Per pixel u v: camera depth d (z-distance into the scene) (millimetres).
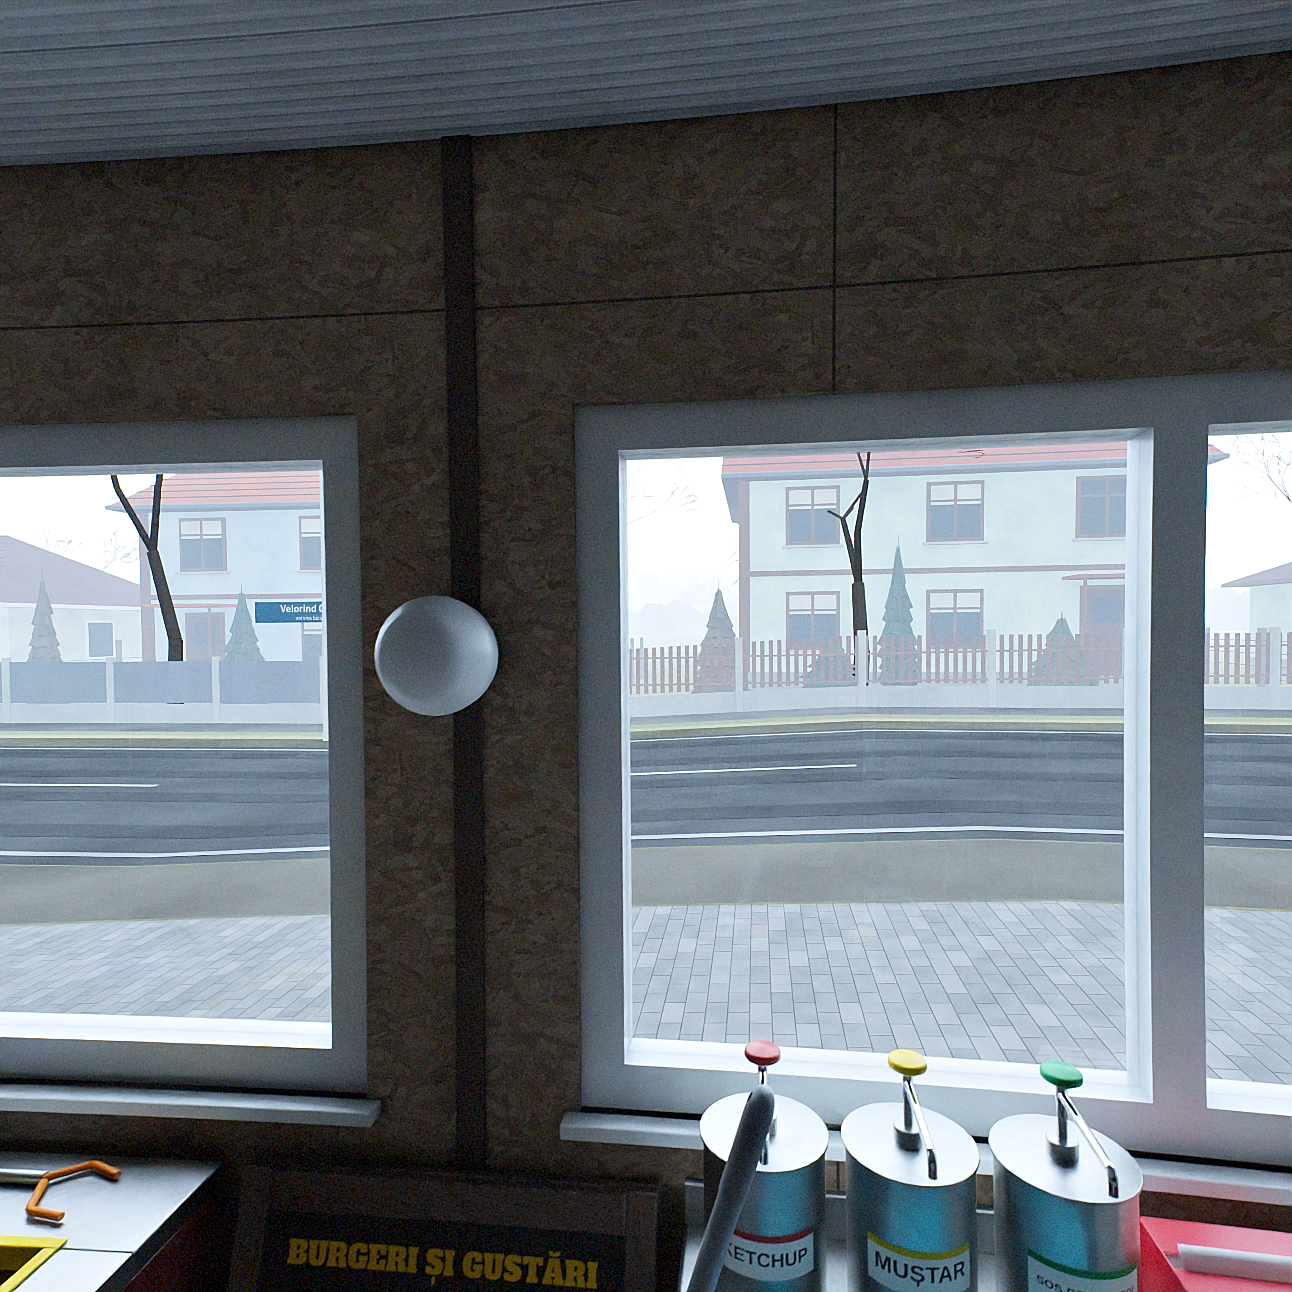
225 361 1150
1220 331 988
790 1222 875
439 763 1128
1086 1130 827
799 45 935
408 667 941
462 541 1108
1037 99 1007
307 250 1130
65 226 1174
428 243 1108
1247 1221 1014
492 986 1127
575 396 1089
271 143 1116
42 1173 1110
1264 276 981
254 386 1146
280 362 1140
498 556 1109
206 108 1046
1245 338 985
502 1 869
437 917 1135
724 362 1063
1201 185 987
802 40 928
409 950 1141
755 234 1053
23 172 1179
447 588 1119
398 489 1124
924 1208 852
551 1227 1066
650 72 975
